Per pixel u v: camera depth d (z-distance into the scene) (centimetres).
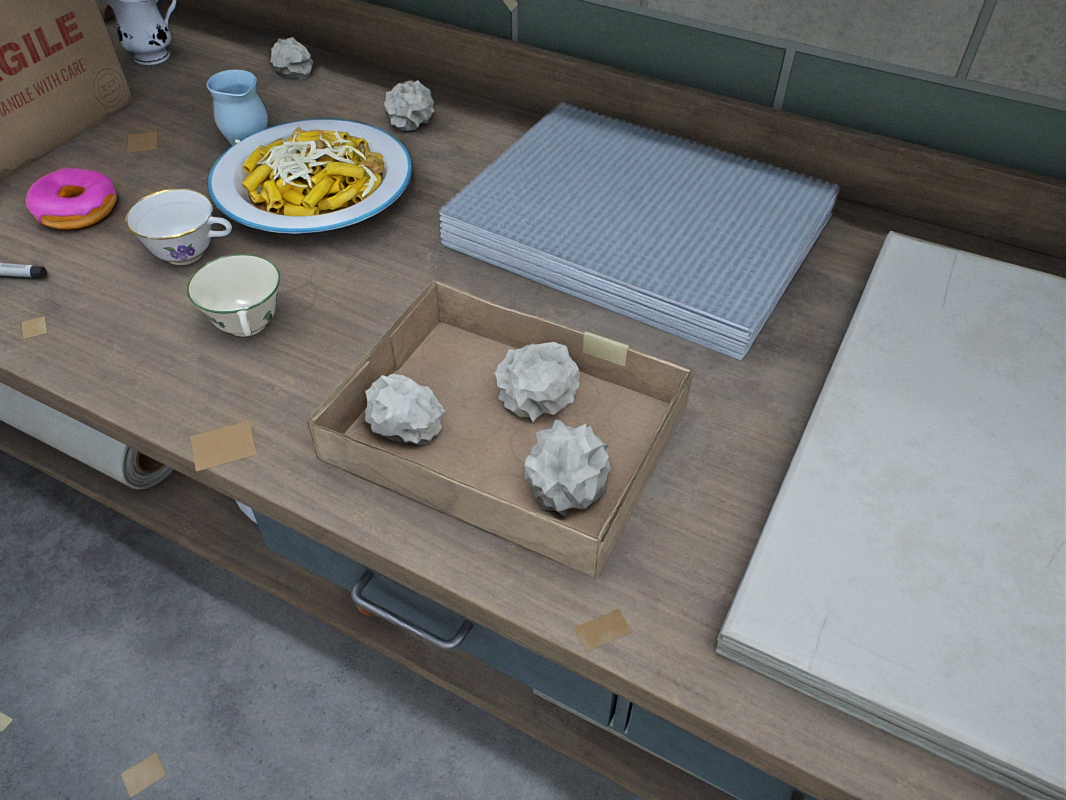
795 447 87.6
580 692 84.7
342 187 110.8
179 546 180.4
